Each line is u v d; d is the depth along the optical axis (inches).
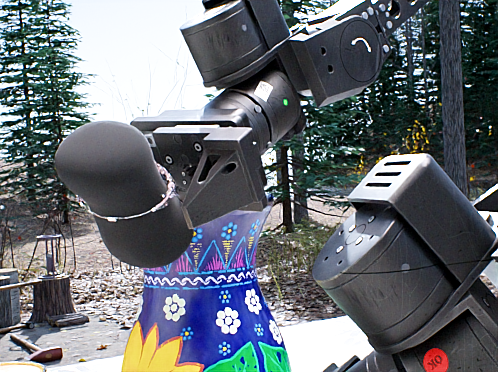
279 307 304.33
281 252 448.19
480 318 14.86
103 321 237.29
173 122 23.35
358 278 14.57
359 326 15.45
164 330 26.37
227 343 26.06
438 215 14.72
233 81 24.76
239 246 26.88
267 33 24.84
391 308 14.68
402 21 29.41
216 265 26.54
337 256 15.36
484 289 16.14
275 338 27.47
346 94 26.35
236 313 26.59
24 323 233.71
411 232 14.72
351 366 18.53
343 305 15.20
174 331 26.20
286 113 25.33
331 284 14.92
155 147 24.38
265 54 24.73
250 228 26.99
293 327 56.79
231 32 24.07
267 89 24.99
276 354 27.16
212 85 24.78
